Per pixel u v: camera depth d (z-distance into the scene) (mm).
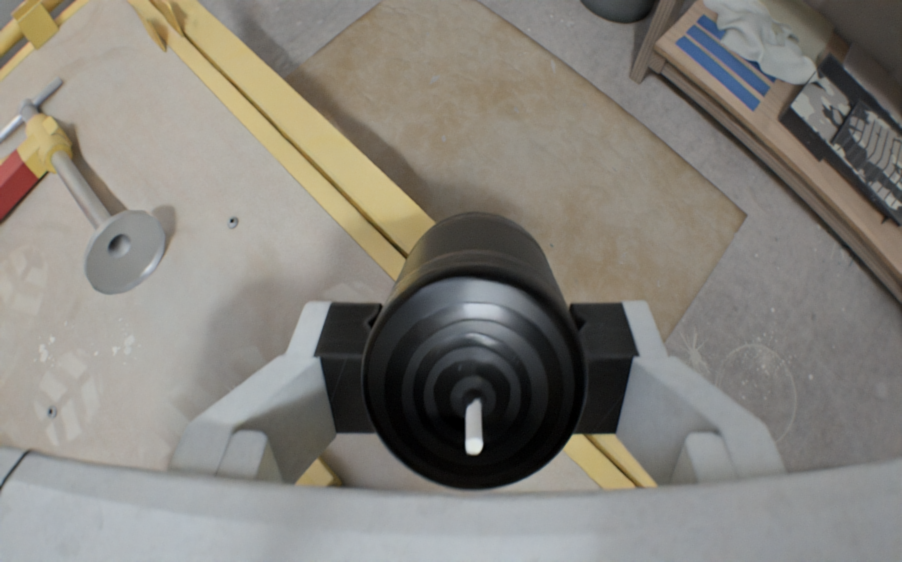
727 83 1257
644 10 1515
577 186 1362
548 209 1340
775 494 54
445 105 1437
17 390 425
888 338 1242
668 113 1448
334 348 92
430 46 1504
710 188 1370
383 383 80
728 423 72
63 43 561
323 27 1530
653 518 53
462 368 78
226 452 72
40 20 536
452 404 79
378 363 80
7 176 454
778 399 1192
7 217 483
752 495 55
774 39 1290
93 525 53
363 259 471
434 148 1391
